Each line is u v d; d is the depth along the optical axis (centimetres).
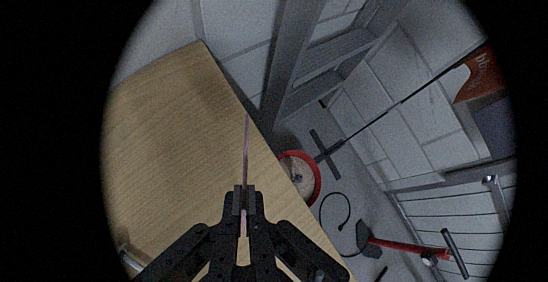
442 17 53.4
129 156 22.8
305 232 29.0
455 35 53.2
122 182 21.8
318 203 110.5
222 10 28.6
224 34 33.4
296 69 40.5
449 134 72.3
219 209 25.6
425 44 62.6
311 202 86.1
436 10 53.6
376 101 93.8
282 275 10.1
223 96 29.3
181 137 25.9
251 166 28.4
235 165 27.7
